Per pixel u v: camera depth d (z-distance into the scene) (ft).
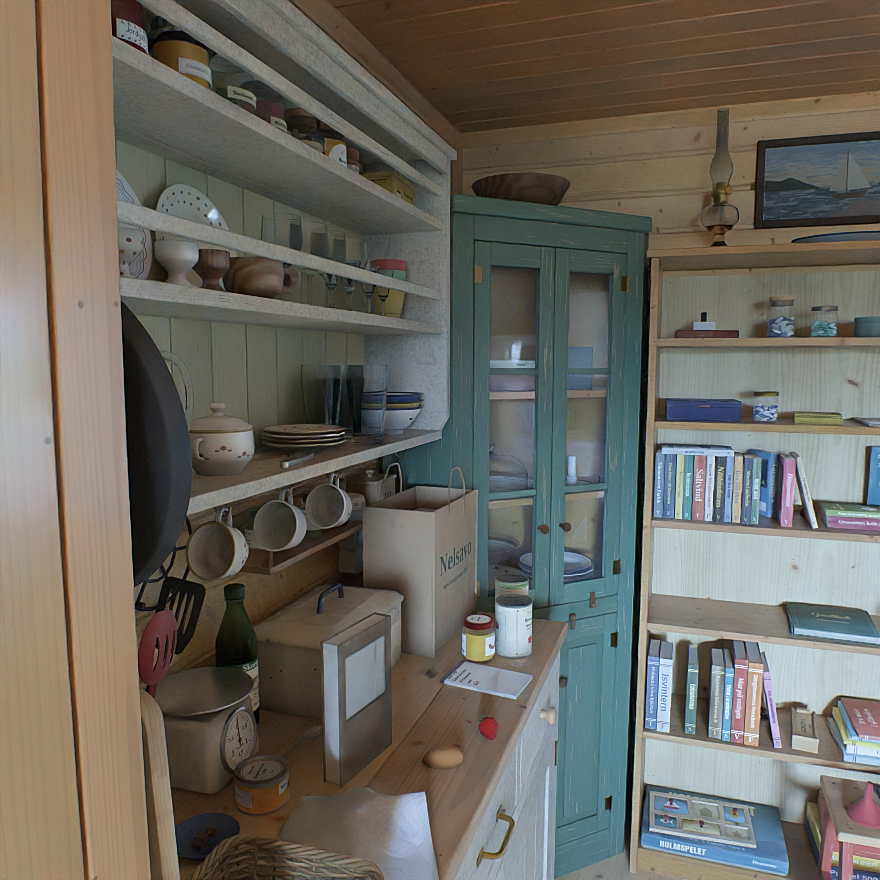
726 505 6.187
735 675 6.226
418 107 6.321
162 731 1.445
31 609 1.096
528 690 4.206
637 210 6.913
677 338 6.053
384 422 4.899
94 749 1.230
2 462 1.041
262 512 3.648
